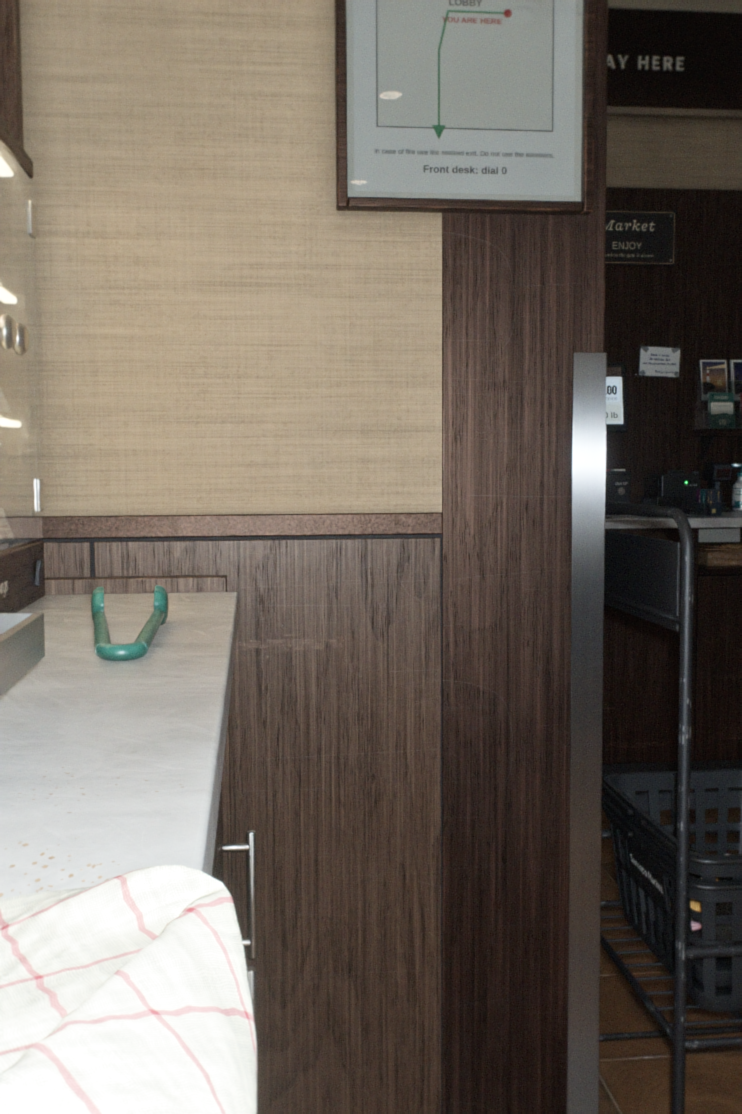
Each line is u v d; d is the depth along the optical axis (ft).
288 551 4.878
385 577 4.933
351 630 4.935
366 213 4.823
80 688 2.631
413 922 5.068
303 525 4.871
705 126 13.113
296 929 5.012
